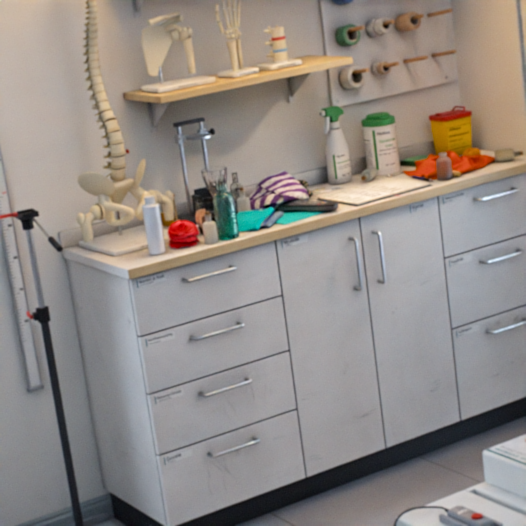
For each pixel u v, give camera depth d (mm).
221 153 4819
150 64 4519
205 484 4430
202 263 4315
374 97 5082
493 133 5192
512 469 2992
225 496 4474
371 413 4722
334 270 4566
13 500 4605
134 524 4636
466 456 4886
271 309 4465
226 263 4358
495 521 2856
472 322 4896
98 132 4578
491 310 4925
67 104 4511
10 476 4588
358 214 4567
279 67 4659
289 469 4584
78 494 4722
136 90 4605
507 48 5024
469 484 4663
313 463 4629
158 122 4682
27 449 4605
